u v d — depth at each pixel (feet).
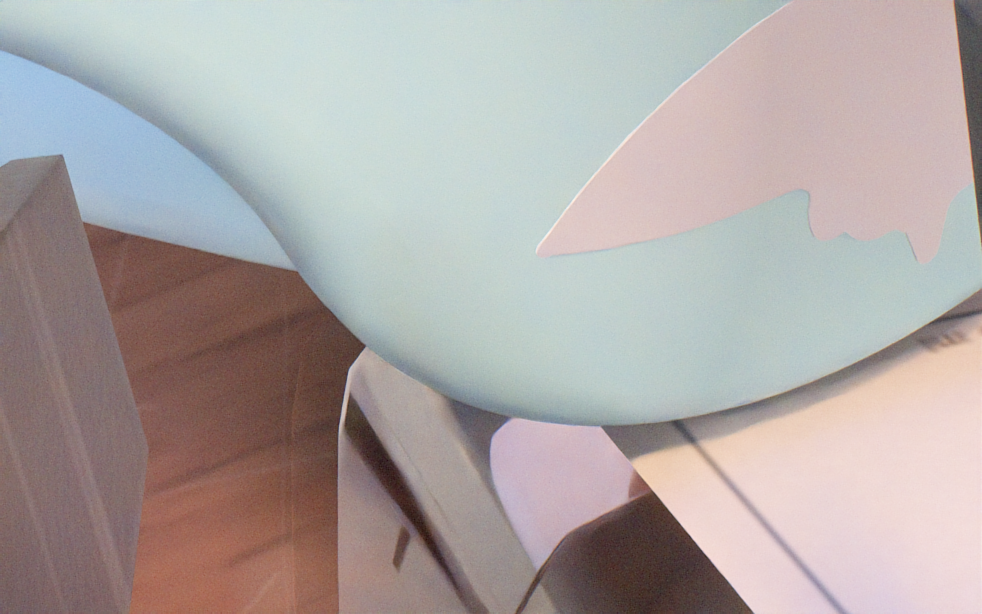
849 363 0.412
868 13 0.365
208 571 0.514
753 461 0.414
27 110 0.384
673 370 0.390
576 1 0.338
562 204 0.358
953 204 0.399
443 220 0.349
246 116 0.323
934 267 0.405
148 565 0.509
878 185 0.387
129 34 0.307
